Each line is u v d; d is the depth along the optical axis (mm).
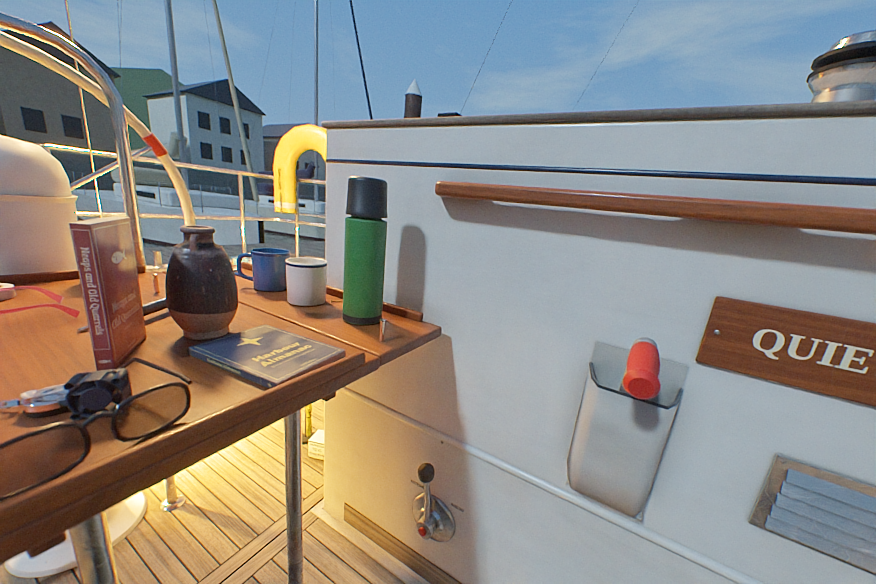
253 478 1154
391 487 891
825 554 459
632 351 427
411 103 7573
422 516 813
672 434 533
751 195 437
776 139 416
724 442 500
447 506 802
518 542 718
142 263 837
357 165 755
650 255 505
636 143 489
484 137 599
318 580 870
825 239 410
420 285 727
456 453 760
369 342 565
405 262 736
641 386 372
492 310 652
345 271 622
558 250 570
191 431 302
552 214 564
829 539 448
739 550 515
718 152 445
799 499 457
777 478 471
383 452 882
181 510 1015
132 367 418
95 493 251
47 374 385
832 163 396
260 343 492
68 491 238
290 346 492
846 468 438
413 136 671
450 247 673
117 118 745
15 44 785
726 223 454
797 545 478
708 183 456
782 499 469
